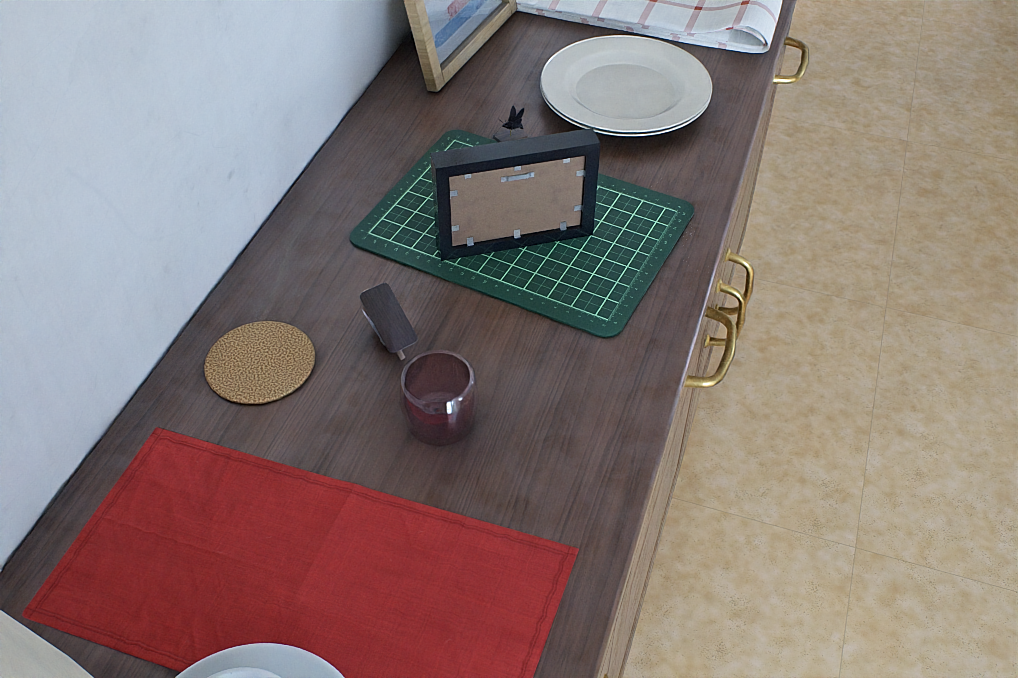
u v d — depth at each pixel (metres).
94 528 0.836
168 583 0.802
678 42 1.331
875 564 1.745
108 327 0.880
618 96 1.231
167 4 0.853
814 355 2.067
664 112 1.193
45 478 0.846
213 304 1.011
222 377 0.940
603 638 0.771
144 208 0.889
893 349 2.077
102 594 0.796
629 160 1.164
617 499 0.855
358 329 0.987
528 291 1.017
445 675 0.751
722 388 2.009
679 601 1.699
